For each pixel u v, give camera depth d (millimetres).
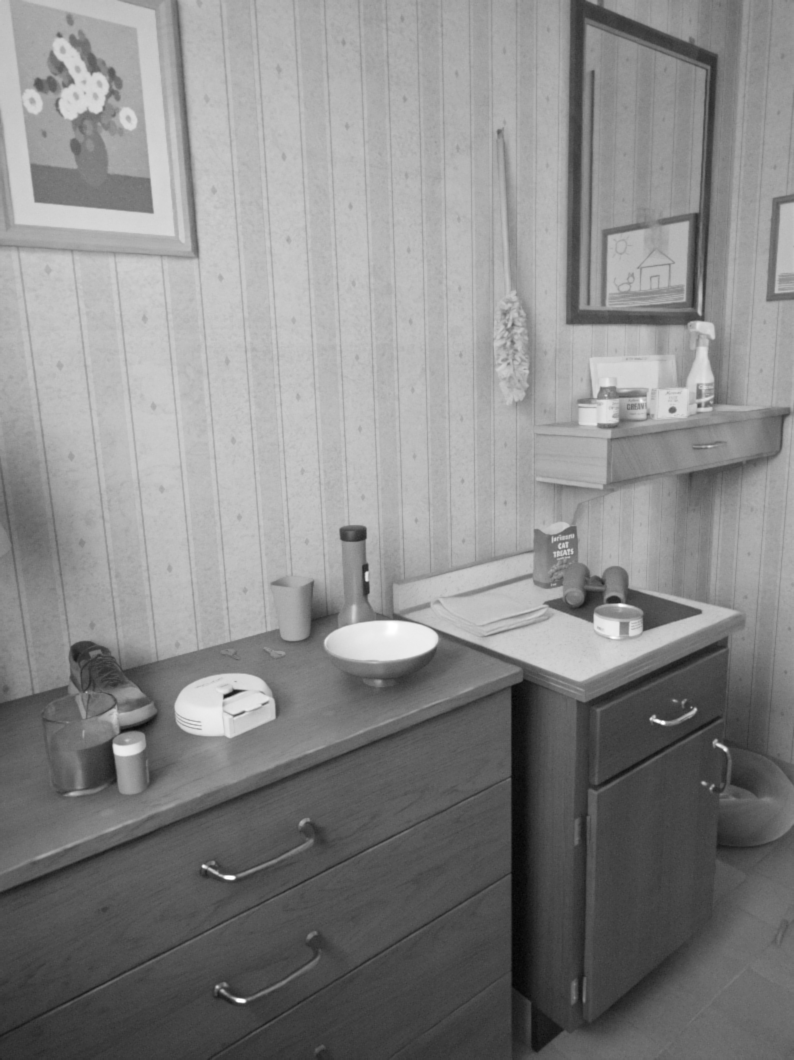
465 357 1570
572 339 1768
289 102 1248
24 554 1098
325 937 1002
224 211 1207
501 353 1577
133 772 838
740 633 2276
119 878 808
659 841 1391
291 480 1356
